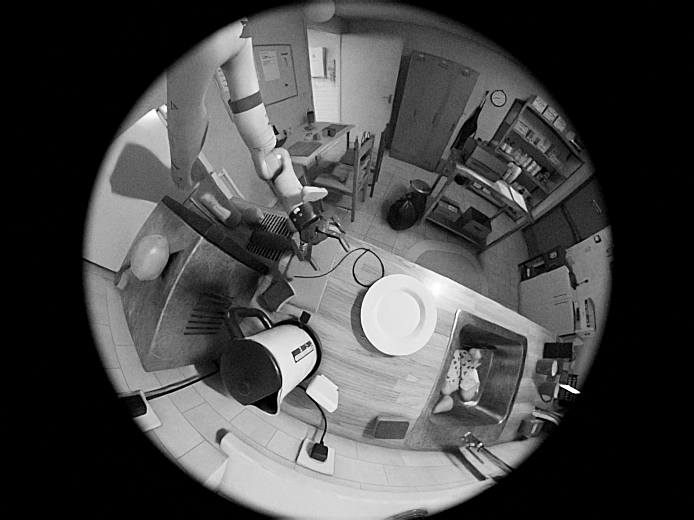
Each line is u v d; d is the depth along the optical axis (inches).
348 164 56.59
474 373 16.43
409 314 15.58
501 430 7.10
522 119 26.97
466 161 32.06
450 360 13.34
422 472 4.97
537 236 54.95
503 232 67.57
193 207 16.44
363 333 15.00
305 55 25.91
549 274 32.71
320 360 13.00
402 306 15.95
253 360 6.32
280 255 18.30
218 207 15.72
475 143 28.75
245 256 12.34
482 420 9.73
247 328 14.55
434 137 62.19
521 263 55.50
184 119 3.55
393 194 72.29
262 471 2.97
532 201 56.56
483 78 23.30
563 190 28.11
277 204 68.26
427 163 79.88
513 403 8.81
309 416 10.94
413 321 15.26
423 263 56.62
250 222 18.54
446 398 14.01
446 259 57.62
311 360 11.27
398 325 15.11
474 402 14.75
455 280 53.86
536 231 56.15
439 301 16.37
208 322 9.48
